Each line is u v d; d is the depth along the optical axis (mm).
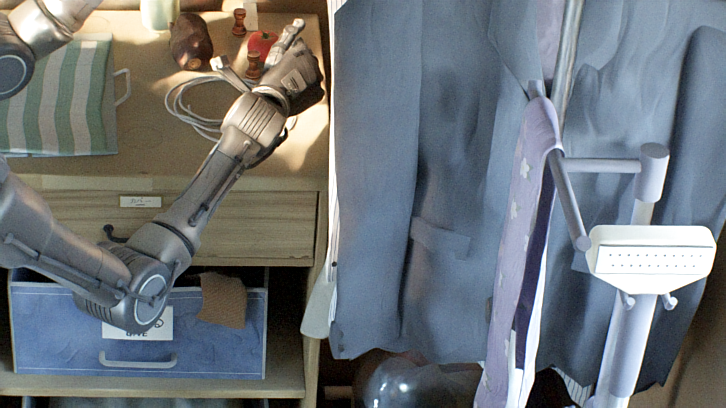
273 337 2874
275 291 2977
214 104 2639
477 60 2046
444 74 2073
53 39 2386
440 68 2068
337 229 2321
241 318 2667
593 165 1755
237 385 2768
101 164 2484
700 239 1755
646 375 2237
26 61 2370
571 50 1912
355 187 2145
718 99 1981
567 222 1673
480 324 2296
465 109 2078
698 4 1928
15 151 2482
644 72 1993
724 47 1941
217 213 2535
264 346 2737
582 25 1966
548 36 1997
